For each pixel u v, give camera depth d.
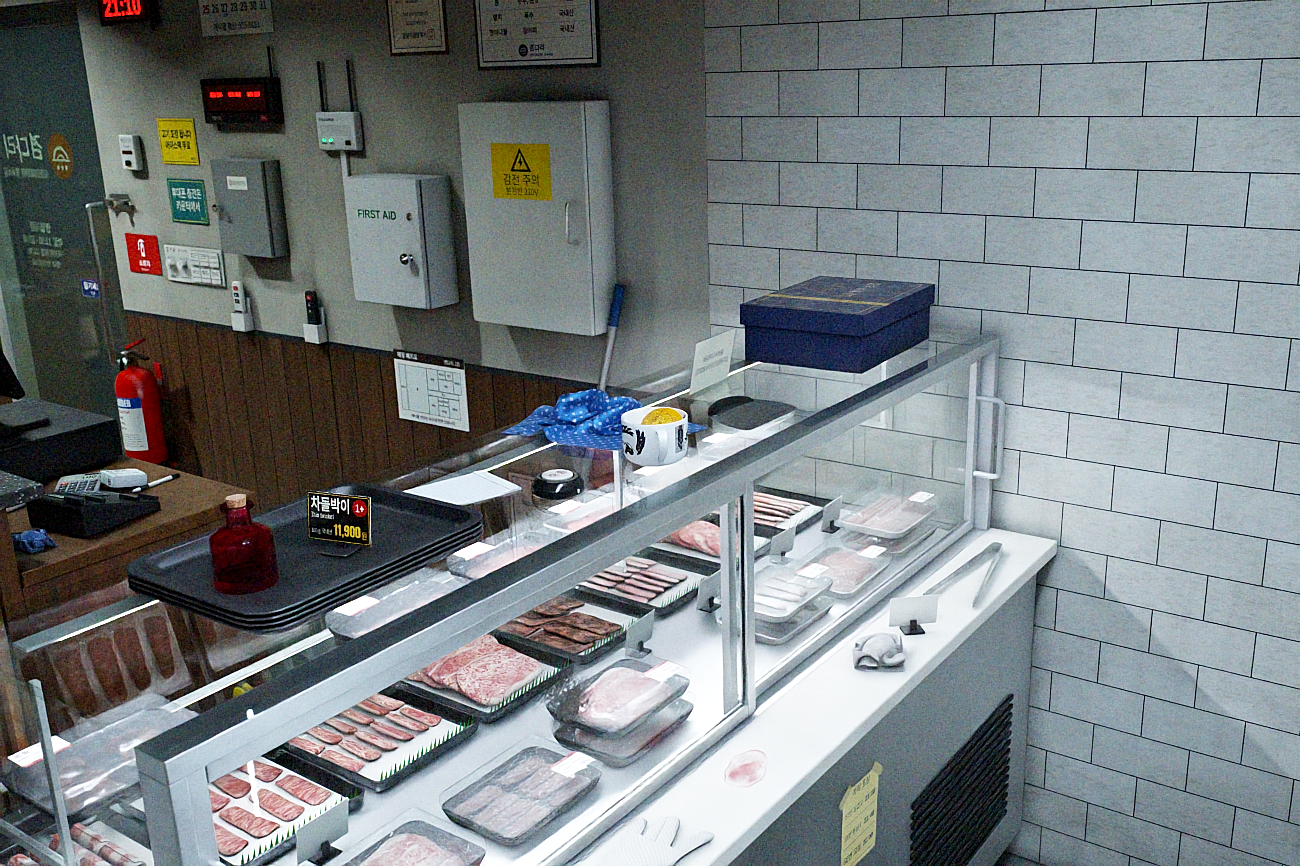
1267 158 2.258
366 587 1.398
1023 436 2.672
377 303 3.809
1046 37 2.434
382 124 3.598
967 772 2.523
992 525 2.769
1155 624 2.603
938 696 2.339
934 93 2.597
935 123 2.612
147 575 1.402
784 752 1.893
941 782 2.414
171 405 4.645
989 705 2.585
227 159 3.991
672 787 1.813
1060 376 2.590
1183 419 2.463
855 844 2.123
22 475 2.972
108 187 4.527
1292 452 2.359
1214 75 2.275
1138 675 2.654
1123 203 2.427
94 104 4.445
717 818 1.736
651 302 3.179
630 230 3.161
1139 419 2.515
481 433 3.680
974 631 2.446
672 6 2.921
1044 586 2.731
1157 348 2.458
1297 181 2.238
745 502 1.893
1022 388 2.646
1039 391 2.625
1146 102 2.356
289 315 4.083
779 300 2.441
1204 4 2.255
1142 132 2.373
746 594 1.937
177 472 3.061
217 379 4.423
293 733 1.239
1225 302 2.362
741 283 3.002
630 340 3.252
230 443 4.476
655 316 3.183
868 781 2.128
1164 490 2.521
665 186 3.062
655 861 1.630
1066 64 2.425
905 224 2.710
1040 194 2.519
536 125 3.115
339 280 3.888
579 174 3.073
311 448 4.196
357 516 1.479
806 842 1.965
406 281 3.515
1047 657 2.770
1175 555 2.541
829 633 2.242
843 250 2.816
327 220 3.850
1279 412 2.355
